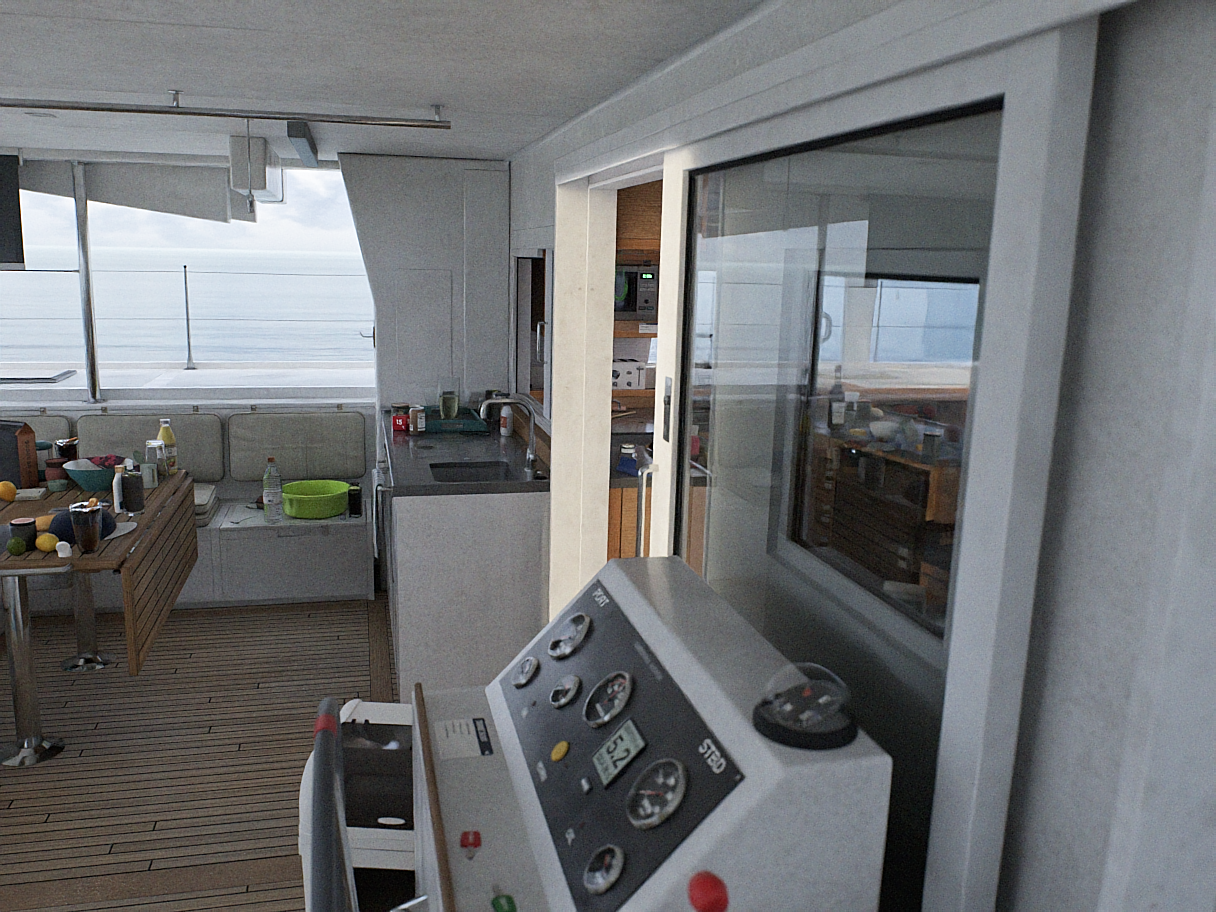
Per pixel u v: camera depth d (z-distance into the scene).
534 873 1.248
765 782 1.066
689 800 1.132
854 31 1.215
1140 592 0.928
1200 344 0.729
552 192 3.665
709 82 2.026
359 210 4.522
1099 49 0.961
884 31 1.146
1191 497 0.745
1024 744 1.098
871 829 1.104
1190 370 0.739
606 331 3.169
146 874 2.632
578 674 1.550
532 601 3.388
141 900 2.525
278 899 2.551
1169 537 0.762
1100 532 0.978
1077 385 1.005
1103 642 0.976
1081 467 1.002
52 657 4.004
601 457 3.250
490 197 4.640
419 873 1.658
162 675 3.873
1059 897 1.044
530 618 3.399
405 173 4.540
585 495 3.262
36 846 2.735
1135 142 0.920
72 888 2.561
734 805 1.076
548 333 3.951
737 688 1.257
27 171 4.685
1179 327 0.876
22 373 5.234
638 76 2.529
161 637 4.251
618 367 5.109
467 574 3.312
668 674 1.359
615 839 1.180
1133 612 0.937
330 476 5.107
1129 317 0.934
